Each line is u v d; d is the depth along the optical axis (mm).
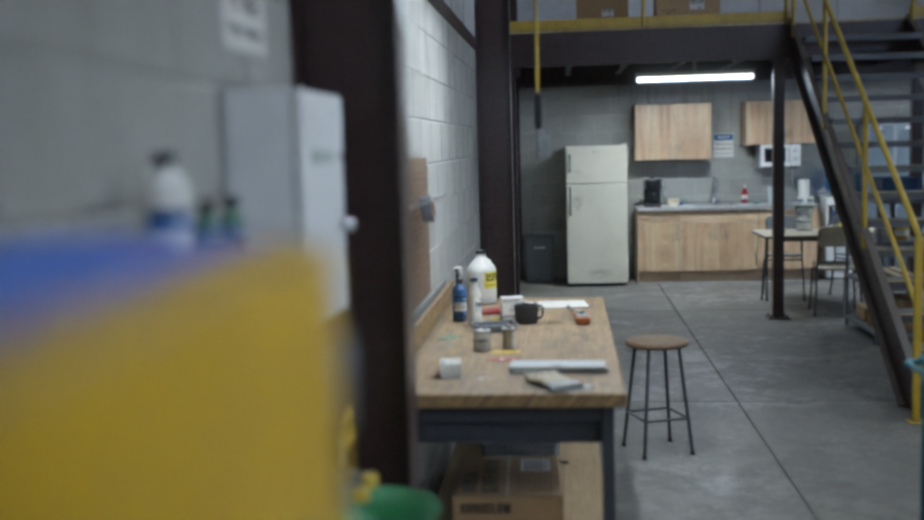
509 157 8046
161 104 1705
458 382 3699
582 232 12748
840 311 10500
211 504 454
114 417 358
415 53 4676
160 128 1699
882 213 7101
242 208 2014
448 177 5932
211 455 455
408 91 4445
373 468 2688
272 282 555
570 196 12655
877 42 9805
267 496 538
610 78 13234
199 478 440
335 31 2577
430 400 3531
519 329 4722
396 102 2515
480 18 7954
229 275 555
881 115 12991
